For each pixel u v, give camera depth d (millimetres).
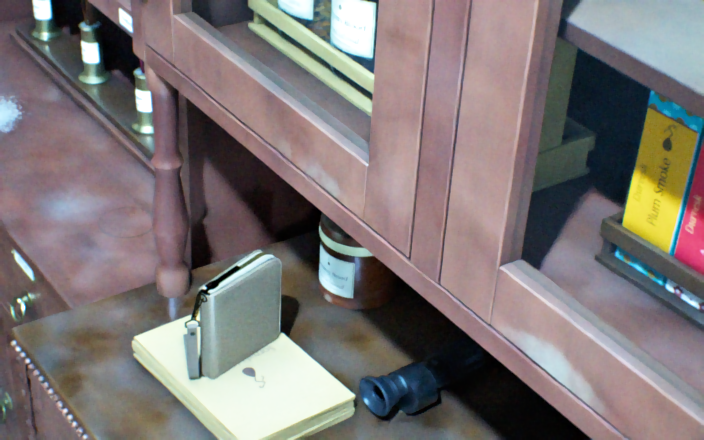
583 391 831
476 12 794
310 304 1411
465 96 831
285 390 1254
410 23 855
